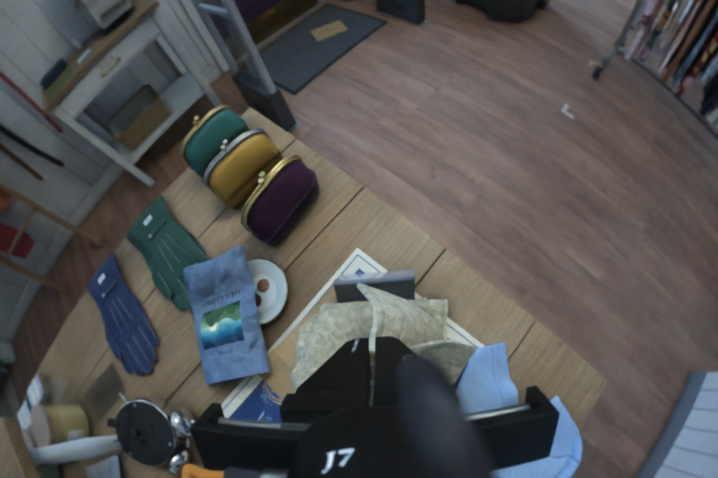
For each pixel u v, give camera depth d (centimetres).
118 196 161.3
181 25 139.1
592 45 150.7
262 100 136.9
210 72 175.1
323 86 162.4
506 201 123.0
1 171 96.8
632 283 100.6
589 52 148.5
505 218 120.6
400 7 169.4
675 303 92.2
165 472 35.1
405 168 135.7
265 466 10.0
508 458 9.1
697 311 87.3
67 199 144.2
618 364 90.9
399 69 159.1
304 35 184.1
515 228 118.4
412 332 24.5
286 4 180.6
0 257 98.9
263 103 139.7
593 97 135.6
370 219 45.0
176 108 146.8
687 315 88.5
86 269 146.7
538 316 104.8
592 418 86.0
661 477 56.1
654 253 102.2
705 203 102.4
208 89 148.4
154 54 138.7
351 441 7.6
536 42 155.7
